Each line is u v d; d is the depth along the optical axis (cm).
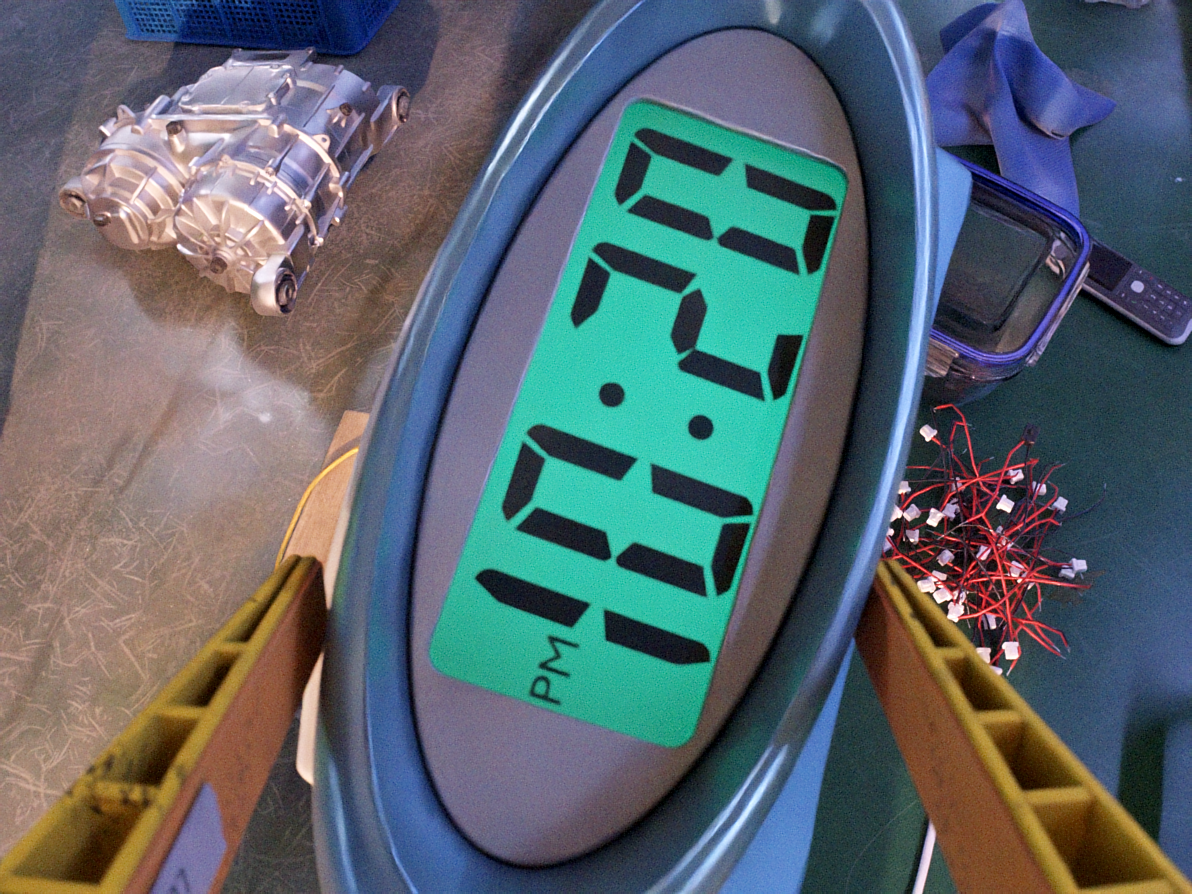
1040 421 56.6
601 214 14.4
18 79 213.3
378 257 170.0
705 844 11.1
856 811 44.8
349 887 10.8
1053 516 52.2
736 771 11.6
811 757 13.8
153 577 136.6
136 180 154.8
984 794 8.7
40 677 128.2
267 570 136.5
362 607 11.4
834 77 15.0
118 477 146.6
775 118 14.8
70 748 122.3
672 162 14.8
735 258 14.5
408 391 12.1
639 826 12.1
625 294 14.2
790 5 14.9
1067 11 81.3
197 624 132.2
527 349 13.5
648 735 12.7
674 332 14.1
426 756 12.1
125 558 138.5
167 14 219.9
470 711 12.3
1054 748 9.0
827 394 13.7
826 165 14.8
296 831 115.9
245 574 136.3
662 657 13.0
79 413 154.2
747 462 13.7
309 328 161.5
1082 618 49.5
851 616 12.0
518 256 13.8
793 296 14.4
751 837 11.5
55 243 178.1
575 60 13.5
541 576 13.1
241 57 170.8
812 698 11.7
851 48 14.6
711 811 11.4
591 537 13.3
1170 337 58.6
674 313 14.2
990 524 53.0
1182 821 43.0
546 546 13.2
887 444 12.5
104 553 139.1
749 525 13.5
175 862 7.9
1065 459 55.1
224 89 159.8
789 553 13.1
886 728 47.0
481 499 13.0
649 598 13.1
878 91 14.3
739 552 13.4
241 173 145.4
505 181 12.9
